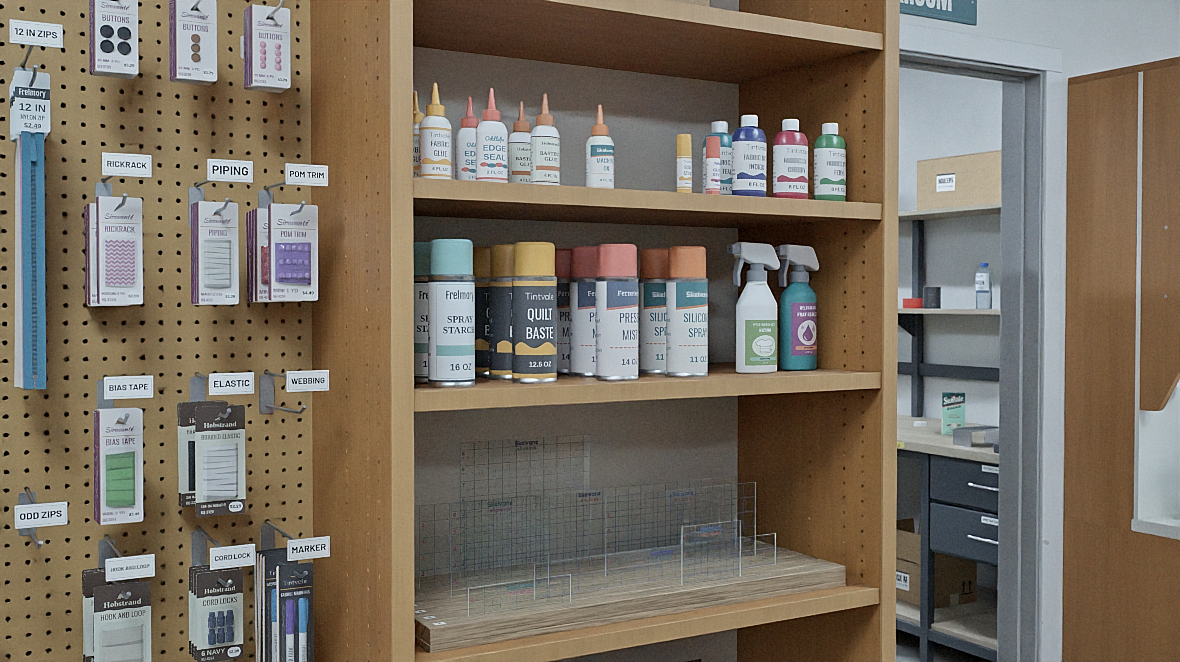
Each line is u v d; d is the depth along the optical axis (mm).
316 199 1769
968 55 2822
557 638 1645
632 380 1727
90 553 1645
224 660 1603
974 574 4904
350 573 1647
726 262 2248
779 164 1883
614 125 2116
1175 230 2765
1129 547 2880
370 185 1556
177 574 1705
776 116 2156
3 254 1582
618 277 1714
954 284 5376
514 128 1734
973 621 4614
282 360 1776
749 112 2226
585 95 2084
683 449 2206
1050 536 3006
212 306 1722
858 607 1980
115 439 1527
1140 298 2847
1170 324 2779
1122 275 2889
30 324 1462
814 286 2069
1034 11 2955
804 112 2087
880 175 1924
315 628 1797
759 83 2198
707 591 1805
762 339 1890
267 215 1688
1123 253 2885
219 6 1719
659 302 1870
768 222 2083
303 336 1791
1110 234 2916
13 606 1597
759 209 1792
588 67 2086
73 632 1636
